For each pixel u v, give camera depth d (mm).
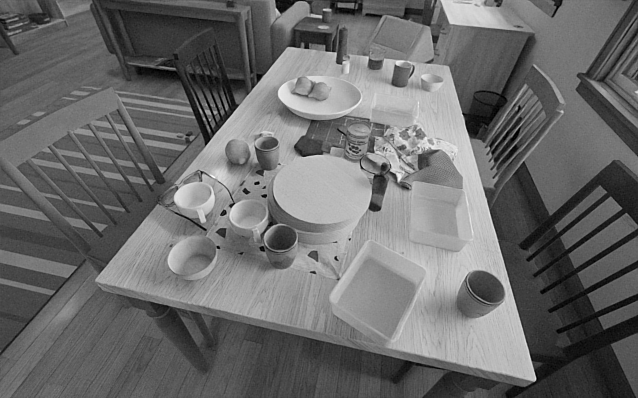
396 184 913
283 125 1123
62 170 1970
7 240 1566
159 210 796
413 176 914
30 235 1595
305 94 1239
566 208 966
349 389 1161
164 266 678
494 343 589
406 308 633
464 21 2328
